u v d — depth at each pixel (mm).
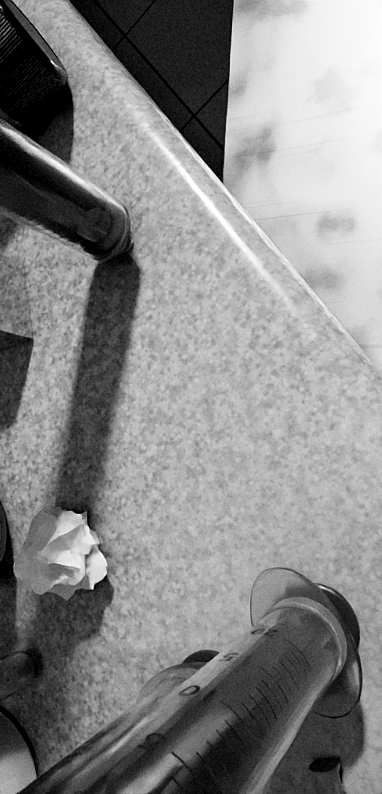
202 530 184
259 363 180
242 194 307
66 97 222
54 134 223
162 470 192
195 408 188
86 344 210
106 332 206
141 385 198
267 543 175
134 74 1321
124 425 200
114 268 206
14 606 216
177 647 186
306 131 293
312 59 294
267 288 180
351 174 281
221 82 1220
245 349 182
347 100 285
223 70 1219
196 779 76
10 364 225
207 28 1243
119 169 208
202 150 1229
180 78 1266
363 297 275
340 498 166
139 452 197
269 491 175
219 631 180
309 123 293
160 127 205
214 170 1213
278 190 298
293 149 296
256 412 179
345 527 165
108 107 212
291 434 173
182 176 197
